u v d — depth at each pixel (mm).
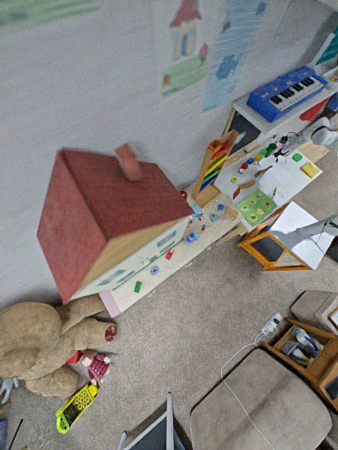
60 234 374
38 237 478
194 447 945
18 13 185
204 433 975
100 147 426
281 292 1552
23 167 343
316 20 512
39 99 270
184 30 317
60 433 1178
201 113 560
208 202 944
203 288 1558
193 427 1065
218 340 1412
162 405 1253
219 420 989
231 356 1372
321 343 1332
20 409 1219
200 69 415
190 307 1500
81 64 267
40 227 455
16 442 1147
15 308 729
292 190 1104
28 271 685
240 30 389
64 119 320
